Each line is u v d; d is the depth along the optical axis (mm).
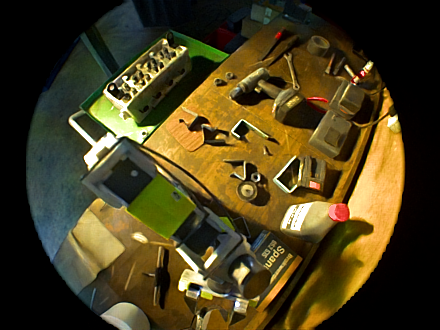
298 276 435
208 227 256
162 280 491
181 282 317
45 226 1365
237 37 1398
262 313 432
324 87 694
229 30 1659
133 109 659
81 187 1477
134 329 367
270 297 405
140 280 491
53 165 1549
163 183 232
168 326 448
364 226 374
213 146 618
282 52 744
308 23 825
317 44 705
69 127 1675
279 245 444
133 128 738
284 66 730
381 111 597
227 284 295
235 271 237
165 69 677
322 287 368
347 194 536
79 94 1808
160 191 231
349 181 510
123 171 214
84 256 488
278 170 587
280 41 783
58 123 1699
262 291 243
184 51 705
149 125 740
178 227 248
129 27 2165
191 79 812
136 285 486
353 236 390
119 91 635
